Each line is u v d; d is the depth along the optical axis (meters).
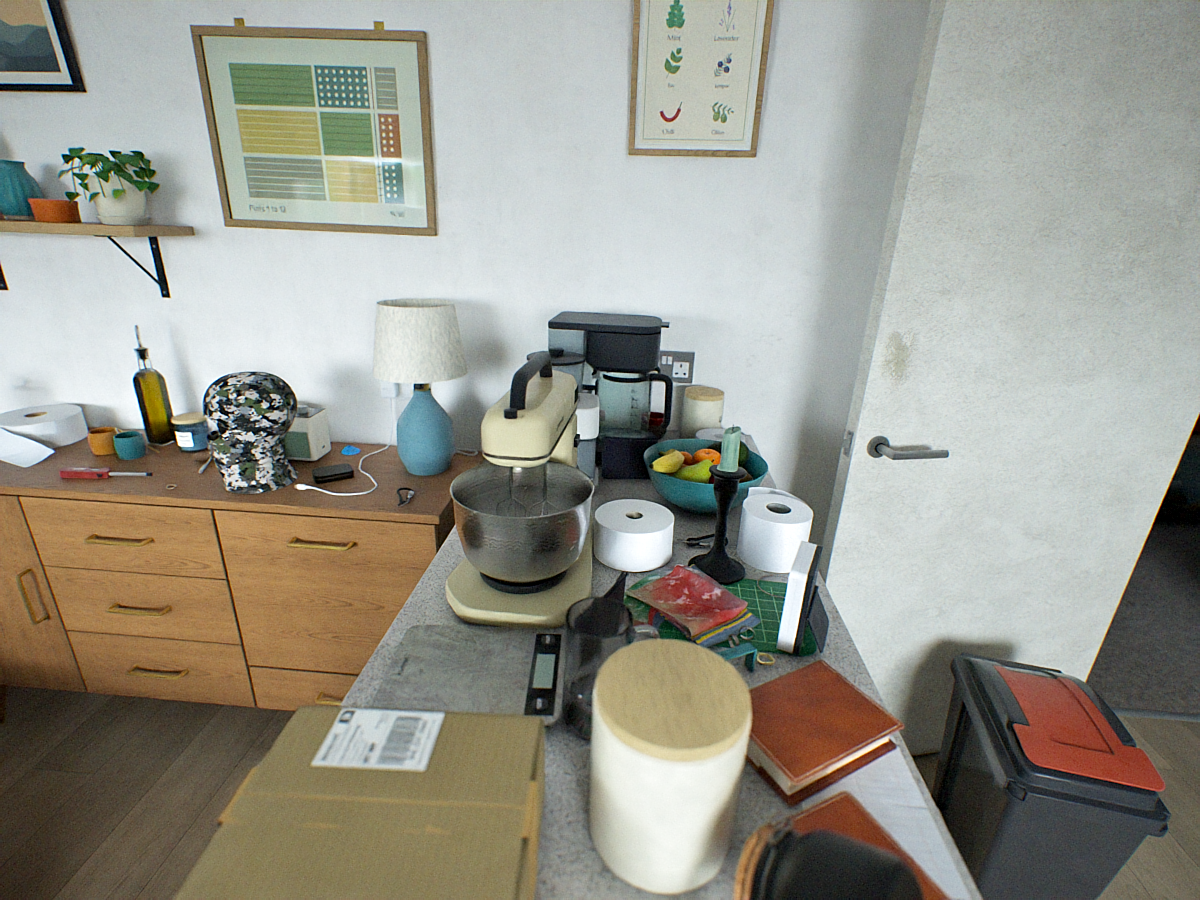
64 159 1.396
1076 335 1.321
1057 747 1.186
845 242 1.462
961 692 1.446
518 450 0.779
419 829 0.447
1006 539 1.509
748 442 1.596
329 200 1.512
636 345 1.287
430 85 1.410
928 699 1.679
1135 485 1.521
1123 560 1.615
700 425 1.520
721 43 1.315
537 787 0.502
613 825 0.505
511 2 1.337
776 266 1.495
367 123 1.441
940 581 1.521
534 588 0.859
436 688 0.693
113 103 1.479
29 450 1.552
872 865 0.396
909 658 1.604
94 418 1.805
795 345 1.562
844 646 0.824
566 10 1.334
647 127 1.394
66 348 1.729
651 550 0.969
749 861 0.440
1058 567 1.580
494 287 1.569
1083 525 1.540
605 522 0.988
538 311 1.582
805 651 0.807
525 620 0.817
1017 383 1.340
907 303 1.218
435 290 1.584
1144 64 1.125
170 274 1.625
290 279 1.604
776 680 0.708
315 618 1.469
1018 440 1.400
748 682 0.752
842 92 1.349
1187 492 3.486
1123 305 1.315
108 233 1.398
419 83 1.393
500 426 0.773
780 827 0.468
